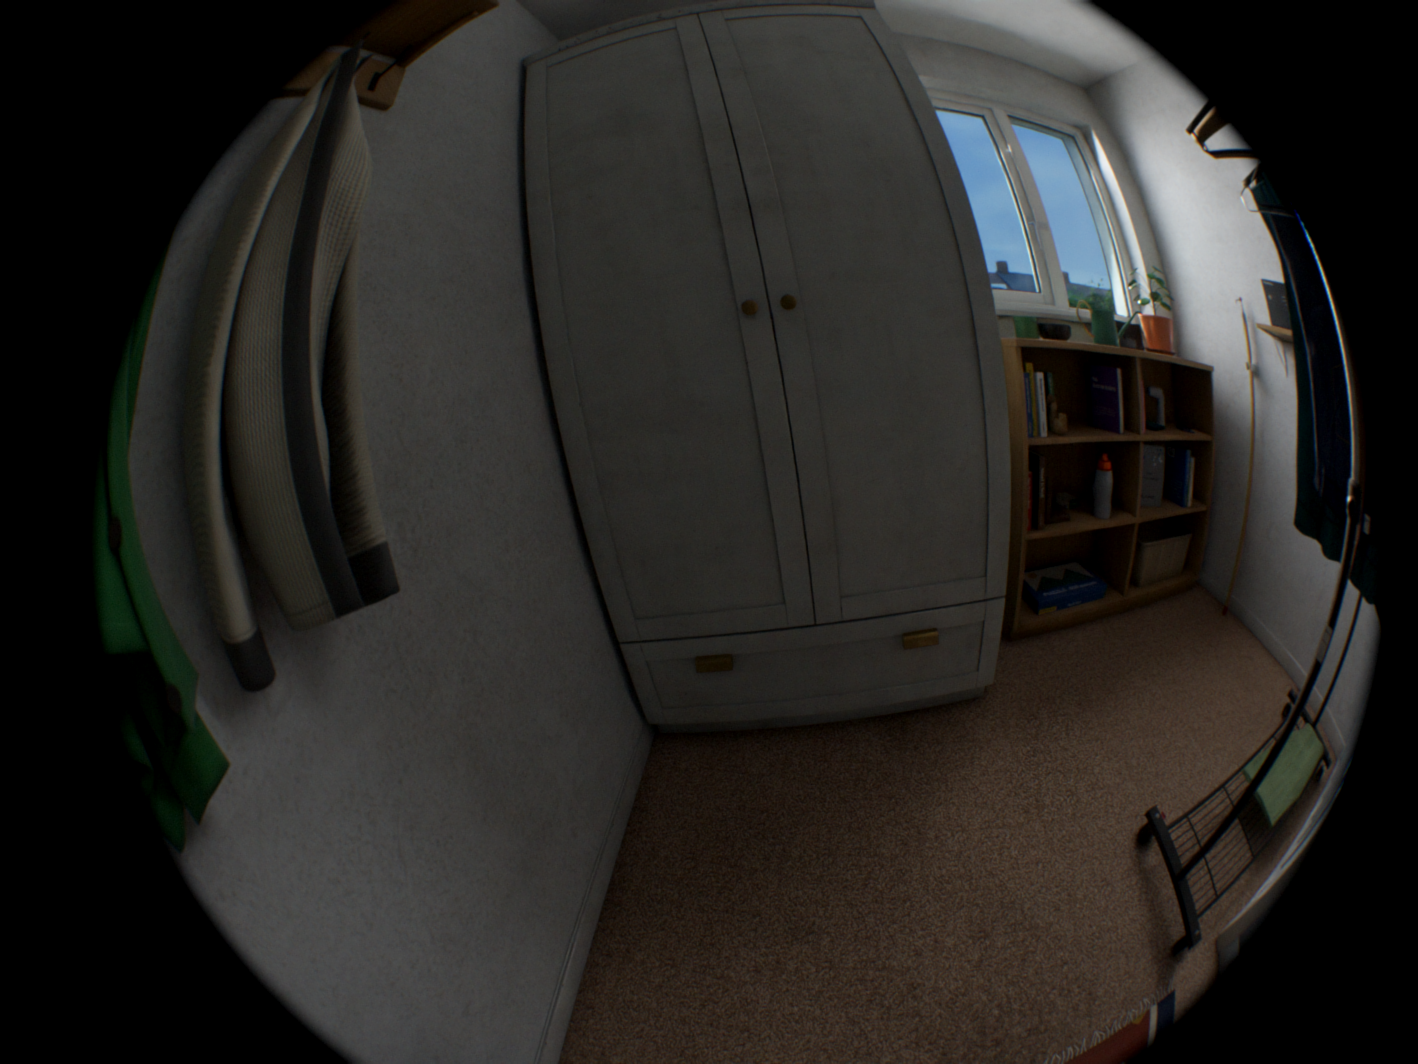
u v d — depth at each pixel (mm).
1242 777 409
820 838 881
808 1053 361
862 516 977
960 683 1113
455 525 622
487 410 719
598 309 853
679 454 960
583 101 627
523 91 608
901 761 1046
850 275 791
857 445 922
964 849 743
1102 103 564
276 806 186
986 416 861
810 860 828
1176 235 750
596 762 946
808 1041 391
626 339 876
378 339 431
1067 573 1422
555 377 907
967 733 1068
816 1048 371
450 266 565
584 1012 461
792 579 1036
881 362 853
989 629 1046
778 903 733
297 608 227
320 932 135
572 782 824
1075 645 1238
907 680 1126
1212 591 1120
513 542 784
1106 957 297
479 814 528
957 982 436
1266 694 542
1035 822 731
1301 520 233
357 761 339
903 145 645
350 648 379
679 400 918
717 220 766
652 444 956
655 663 1163
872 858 796
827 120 639
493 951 400
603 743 1002
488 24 282
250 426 170
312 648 317
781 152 688
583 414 942
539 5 363
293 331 179
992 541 962
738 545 1025
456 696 561
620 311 853
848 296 809
